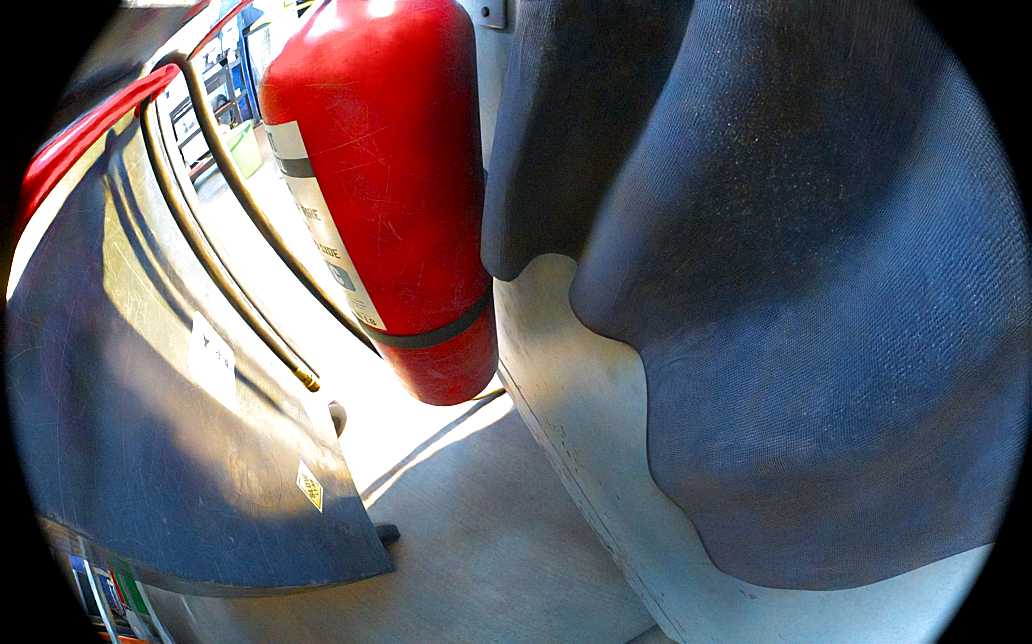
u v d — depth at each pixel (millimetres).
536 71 89
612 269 144
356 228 177
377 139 136
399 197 169
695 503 143
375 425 799
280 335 522
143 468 90
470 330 308
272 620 457
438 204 189
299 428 452
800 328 84
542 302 302
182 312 223
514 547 663
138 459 88
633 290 147
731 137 61
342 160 138
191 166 1547
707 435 119
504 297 398
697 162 74
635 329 178
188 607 291
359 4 82
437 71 126
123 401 90
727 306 121
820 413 58
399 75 115
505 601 594
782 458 70
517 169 129
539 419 506
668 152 81
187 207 250
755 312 108
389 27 94
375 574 404
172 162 186
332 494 445
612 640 526
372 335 286
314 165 138
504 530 684
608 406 268
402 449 772
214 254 330
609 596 594
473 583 616
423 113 139
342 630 502
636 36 82
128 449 79
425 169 165
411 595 588
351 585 583
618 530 387
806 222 71
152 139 94
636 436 244
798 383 74
